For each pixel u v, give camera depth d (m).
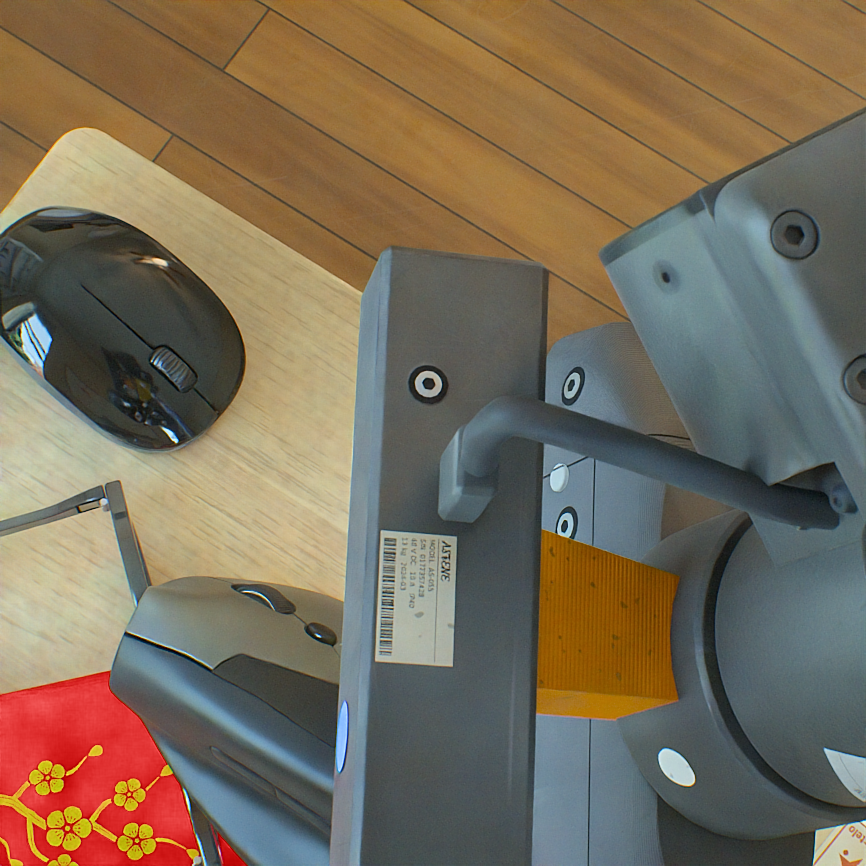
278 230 1.646
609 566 0.429
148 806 0.773
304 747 0.555
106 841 0.768
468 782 0.402
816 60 1.707
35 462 0.820
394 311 0.425
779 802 0.429
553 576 0.421
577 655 0.420
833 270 0.364
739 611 0.421
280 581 0.811
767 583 0.416
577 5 1.712
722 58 1.704
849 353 0.364
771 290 0.367
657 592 0.435
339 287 0.845
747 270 0.373
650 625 0.432
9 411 0.825
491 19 1.705
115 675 0.581
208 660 0.568
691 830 0.452
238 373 0.820
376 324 0.426
